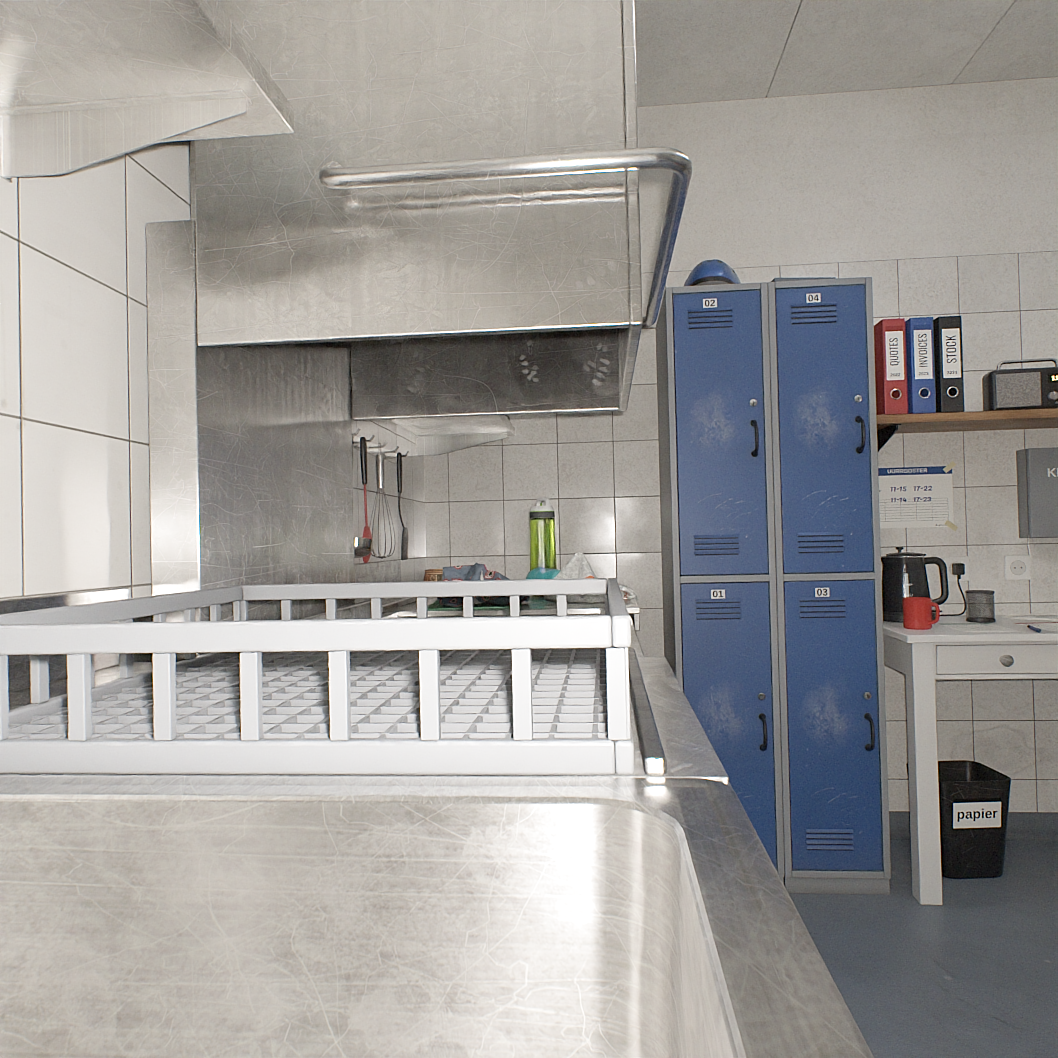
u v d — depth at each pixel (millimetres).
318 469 1506
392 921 453
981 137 2686
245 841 464
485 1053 445
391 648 500
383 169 981
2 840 477
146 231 1068
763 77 2631
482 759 493
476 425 2528
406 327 1029
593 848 445
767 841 2276
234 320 1050
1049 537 2590
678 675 2306
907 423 2448
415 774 498
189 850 466
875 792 2251
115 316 1046
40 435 900
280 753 505
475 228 1023
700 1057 298
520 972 445
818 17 2332
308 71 1047
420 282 1029
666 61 2530
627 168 964
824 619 2271
